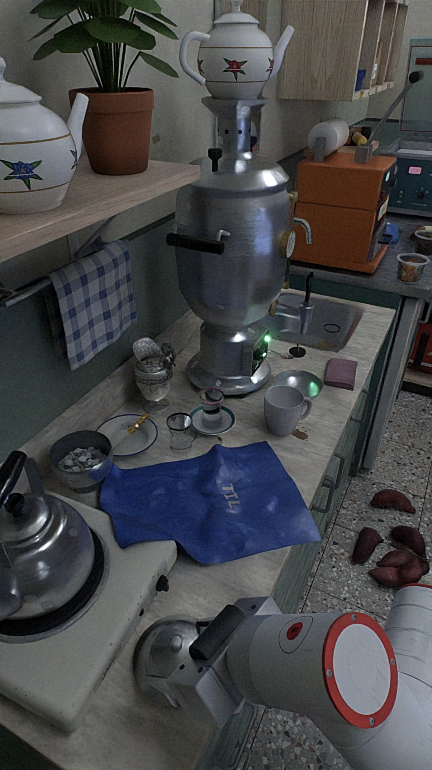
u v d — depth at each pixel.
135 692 0.615
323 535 1.660
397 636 0.467
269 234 0.897
